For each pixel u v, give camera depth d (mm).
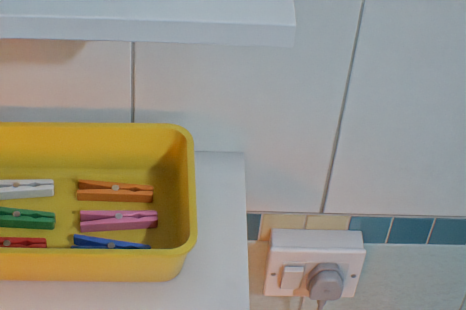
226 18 658
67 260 890
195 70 969
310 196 1096
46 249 877
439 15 914
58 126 979
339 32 932
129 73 973
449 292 1221
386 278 1201
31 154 998
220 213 990
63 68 969
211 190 1010
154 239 961
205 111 1007
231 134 1030
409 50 945
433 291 1220
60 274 911
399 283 1208
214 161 1037
